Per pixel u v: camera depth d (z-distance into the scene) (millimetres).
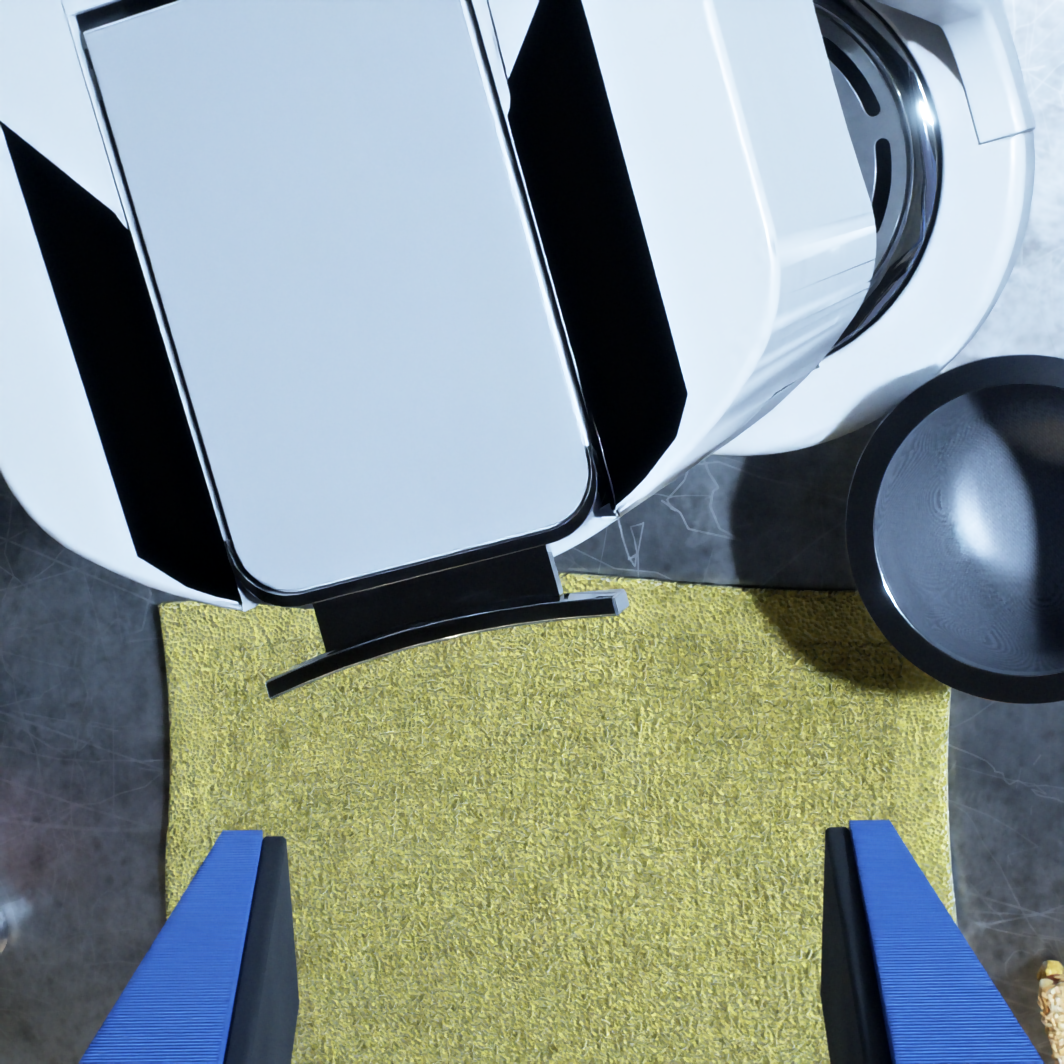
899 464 664
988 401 673
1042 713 693
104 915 775
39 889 779
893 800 703
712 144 351
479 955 741
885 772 702
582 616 361
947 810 701
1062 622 672
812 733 706
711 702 712
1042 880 700
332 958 754
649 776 720
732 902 720
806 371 443
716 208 353
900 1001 196
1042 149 670
